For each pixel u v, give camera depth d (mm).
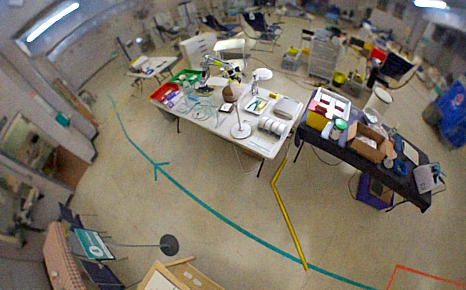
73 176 2290
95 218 1747
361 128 1078
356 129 1026
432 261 714
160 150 2255
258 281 1276
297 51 2711
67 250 905
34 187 1170
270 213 1651
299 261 1332
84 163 2425
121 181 2059
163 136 2392
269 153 1181
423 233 1010
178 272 1156
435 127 1834
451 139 1259
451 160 1331
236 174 1929
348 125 1240
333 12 5749
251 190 1809
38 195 1068
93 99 4043
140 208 1809
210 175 1959
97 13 2766
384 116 2145
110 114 3146
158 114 2708
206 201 1797
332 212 1543
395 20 4538
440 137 1673
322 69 2441
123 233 1625
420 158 932
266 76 1081
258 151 1206
